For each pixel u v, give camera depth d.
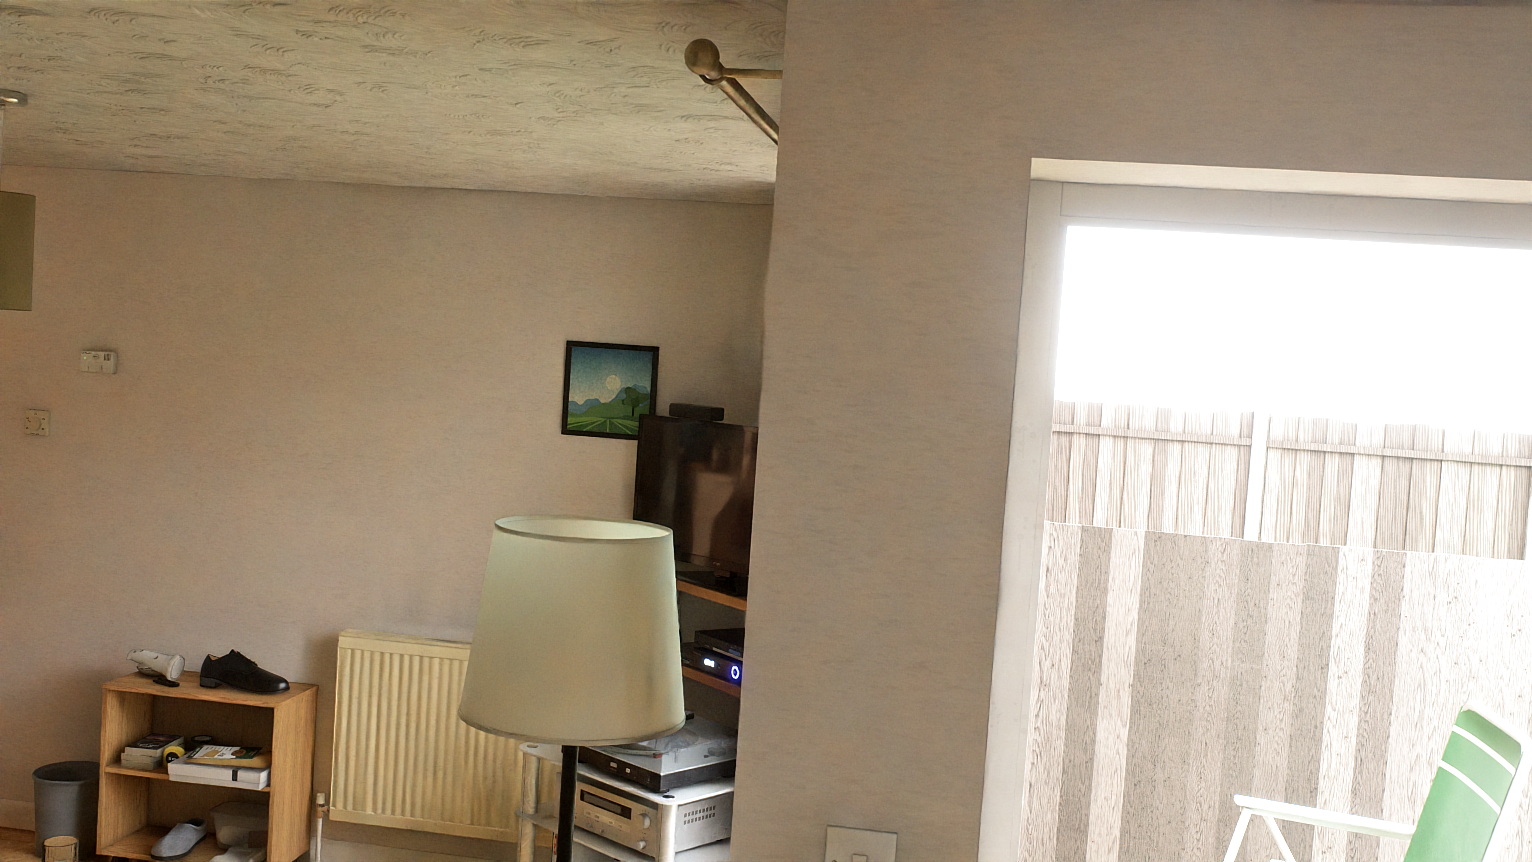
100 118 3.542
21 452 5.010
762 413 1.789
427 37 2.277
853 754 1.790
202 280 4.879
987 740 1.974
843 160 1.760
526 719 1.954
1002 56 1.725
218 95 3.038
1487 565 4.541
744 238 4.589
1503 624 4.546
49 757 5.045
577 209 4.668
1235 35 1.683
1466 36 1.645
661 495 4.549
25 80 3.010
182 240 4.884
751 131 3.036
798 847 1.806
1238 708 4.677
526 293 4.707
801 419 1.782
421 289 4.761
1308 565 4.628
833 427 1.776
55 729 5.037
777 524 1.792
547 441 4.718
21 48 2.628
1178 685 4.702
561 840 2.105
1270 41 1.678
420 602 4.809
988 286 1.740
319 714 4.882
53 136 4.007
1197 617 4.678
